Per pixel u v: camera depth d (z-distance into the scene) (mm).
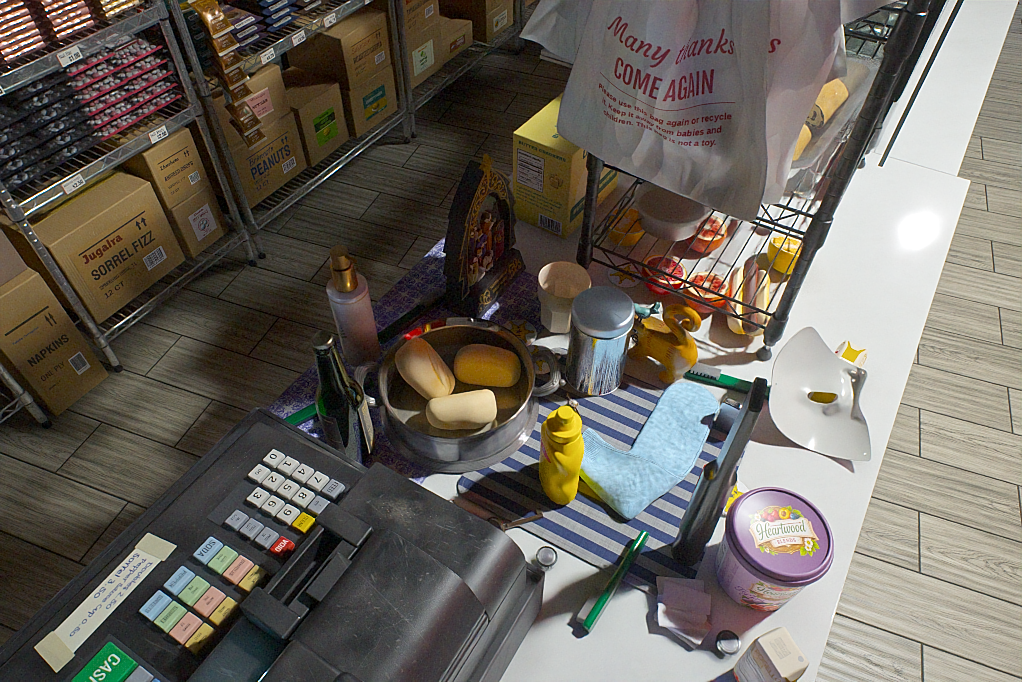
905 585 1791
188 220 2253
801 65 733
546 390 946
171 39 1923
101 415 2114
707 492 731
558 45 883
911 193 1346
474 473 937
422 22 2921
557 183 1177
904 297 1163
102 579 706
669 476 896
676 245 1245
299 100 2530
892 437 2082
